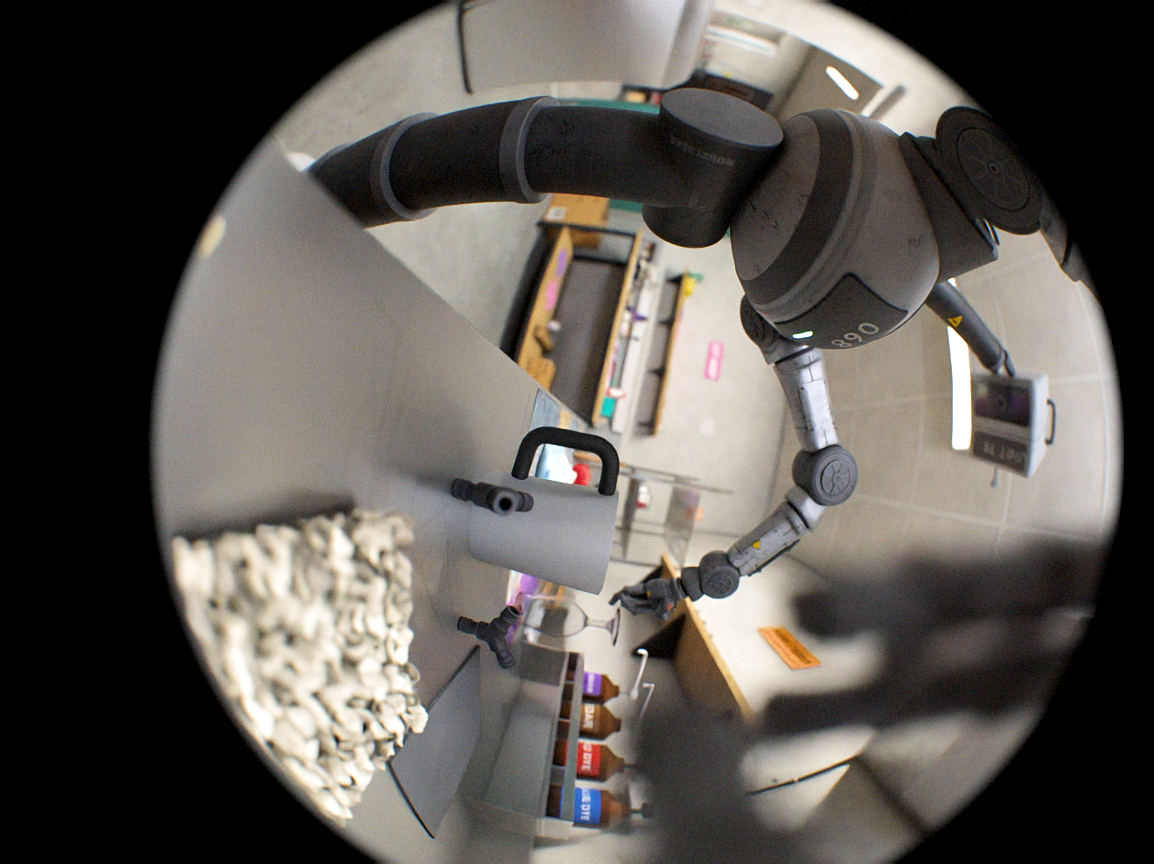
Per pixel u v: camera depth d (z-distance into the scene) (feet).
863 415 5.414
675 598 1.408
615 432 8.526
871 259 0.397
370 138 0.283
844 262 0.440
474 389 0.692
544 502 0.840
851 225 0.374
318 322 0.190
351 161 0.297
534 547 0.794
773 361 1.254
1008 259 1.183
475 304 5.137
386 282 0.287
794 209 0.450
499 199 0.619
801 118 0.341
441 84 1.066
